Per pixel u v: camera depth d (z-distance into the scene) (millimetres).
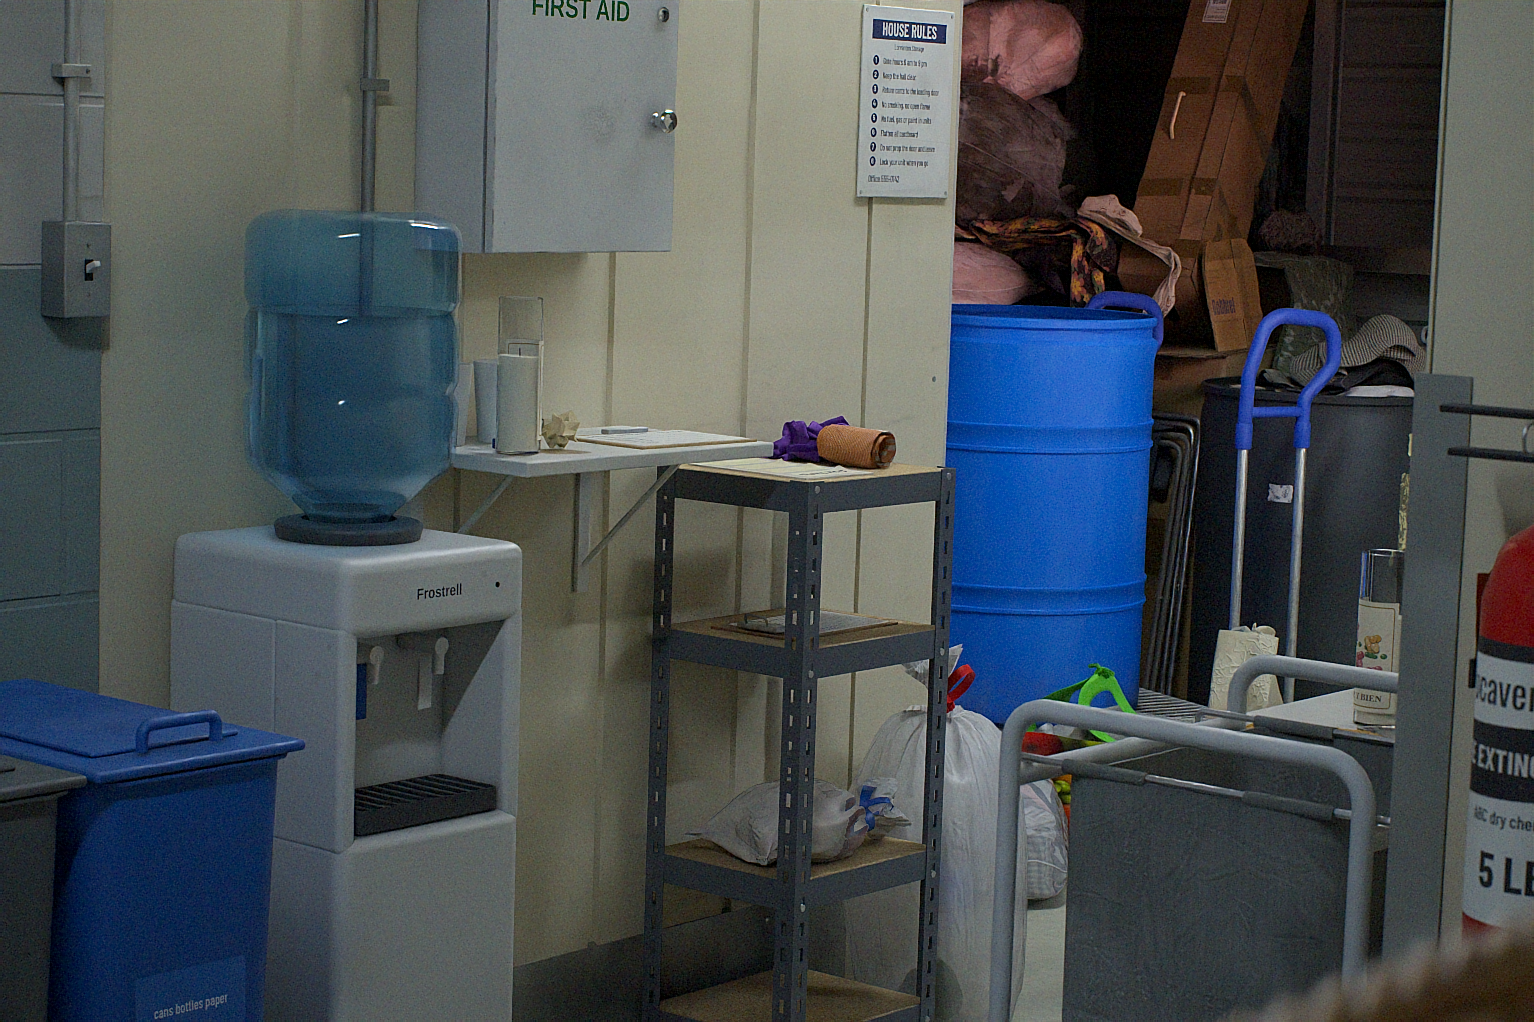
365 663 3819
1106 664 6575
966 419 6475
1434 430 2652
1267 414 6518
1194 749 3233
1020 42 7809
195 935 3315
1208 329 7440
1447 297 2640
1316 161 7927
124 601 3885
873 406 5013
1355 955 2792
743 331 4760
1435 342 2650
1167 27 8286
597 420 4518
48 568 3790
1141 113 8357
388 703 3913
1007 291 7443
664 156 4346
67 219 3739
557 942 4563
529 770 4481
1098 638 6551
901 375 5062
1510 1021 2483
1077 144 8192
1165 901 2965
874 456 4616
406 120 4171
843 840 4583
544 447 4191
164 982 3289
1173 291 7245
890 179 4981
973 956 4834
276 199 4010
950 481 4662
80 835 3212
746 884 4533
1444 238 2638
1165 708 6848
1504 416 2519
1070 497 6477
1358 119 7935
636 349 4567
